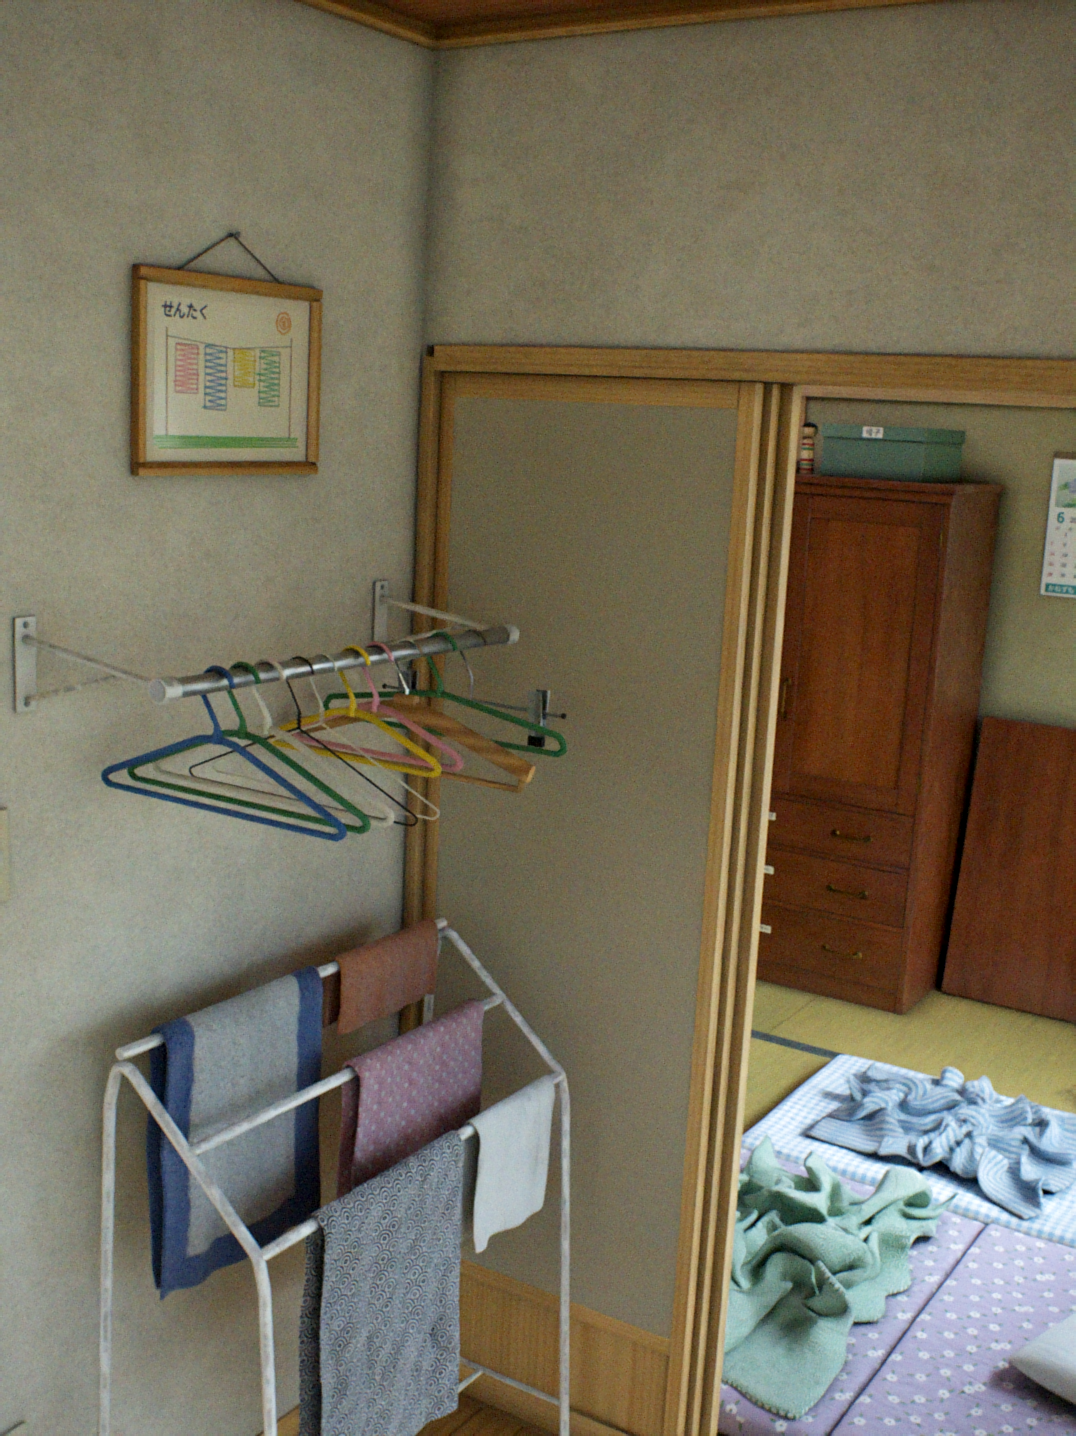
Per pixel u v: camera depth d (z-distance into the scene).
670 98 2.234
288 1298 2.591
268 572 2.299
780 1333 2.911
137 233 1.995
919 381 2.087
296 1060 2.252
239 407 2.187
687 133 2.227
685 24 2.199
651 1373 2.588
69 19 1.854
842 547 4.680
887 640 4.642
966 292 2.044
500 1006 2.645
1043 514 4.808
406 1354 2.152
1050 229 1.974
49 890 2.031
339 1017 2.331
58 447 1.939
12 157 1.817
